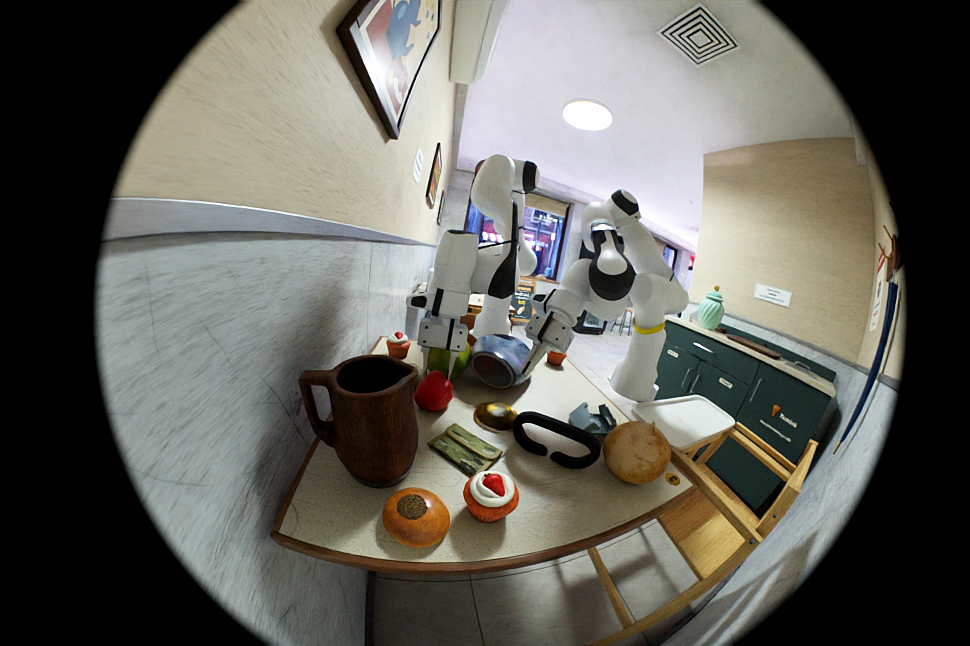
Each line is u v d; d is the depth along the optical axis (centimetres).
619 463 30.4
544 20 69.2
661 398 157.0
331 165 27.1
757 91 44.1
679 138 148.8
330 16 7.7
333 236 35.0
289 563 11.4
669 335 160.6
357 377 29.0
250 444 14.2
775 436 59.9
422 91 58.3
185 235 6.4
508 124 222.6
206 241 8.9
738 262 132.5
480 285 52.6
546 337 51.1
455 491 28.3
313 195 25.1
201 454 6.7
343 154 29.4
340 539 15.3
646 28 51.1
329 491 21.2
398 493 22.9
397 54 26.8
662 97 107.4
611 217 62.9
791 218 77.1
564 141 238.2
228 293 12.8
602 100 141.5
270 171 14.7
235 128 7.4
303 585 11.0
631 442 31.4
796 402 53.0
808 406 44.7
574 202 411.8
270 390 20.0
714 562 18.0
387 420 23.3
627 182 303.8
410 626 25.4
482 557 18.5
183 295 7.1
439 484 29.0
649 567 48.9
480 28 53.4
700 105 93.3
